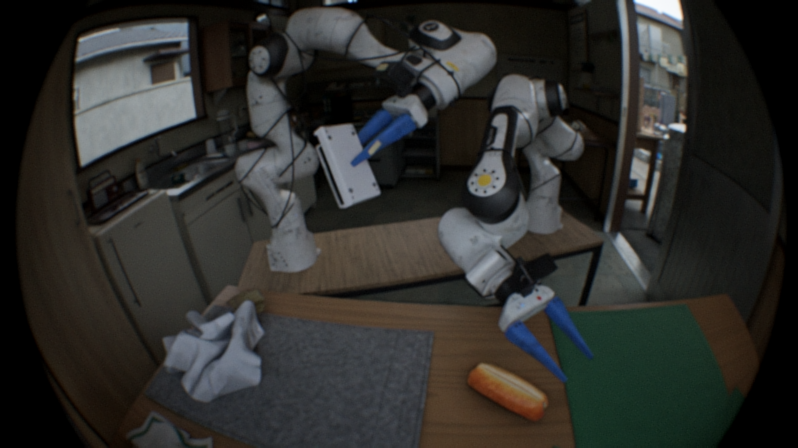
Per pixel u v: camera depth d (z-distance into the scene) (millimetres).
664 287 1498
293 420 476
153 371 1161
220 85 2099
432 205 3091
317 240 1211
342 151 549
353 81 3697
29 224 487
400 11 3258
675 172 1920
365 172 577
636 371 489
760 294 613
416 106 542
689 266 1251
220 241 1751
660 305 644
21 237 418
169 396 482
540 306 525
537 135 989
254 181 887
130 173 1517
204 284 1624
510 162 540
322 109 3927
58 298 651
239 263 1942
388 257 1084
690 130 1187
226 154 2027
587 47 2548
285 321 709
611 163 2378
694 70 1016
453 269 1002
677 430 329
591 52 2498
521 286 480
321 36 651
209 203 1643
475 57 570
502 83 709
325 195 3482
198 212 1553
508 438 432
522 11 3028
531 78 842
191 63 1979
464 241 594
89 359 768
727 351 427
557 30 3045
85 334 780
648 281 1792
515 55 3268
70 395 550
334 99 3222
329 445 436
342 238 1216
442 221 645
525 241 1125
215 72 2055
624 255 2102
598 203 2559
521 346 475
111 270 976
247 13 2444
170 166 1839
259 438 436
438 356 611
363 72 3654
